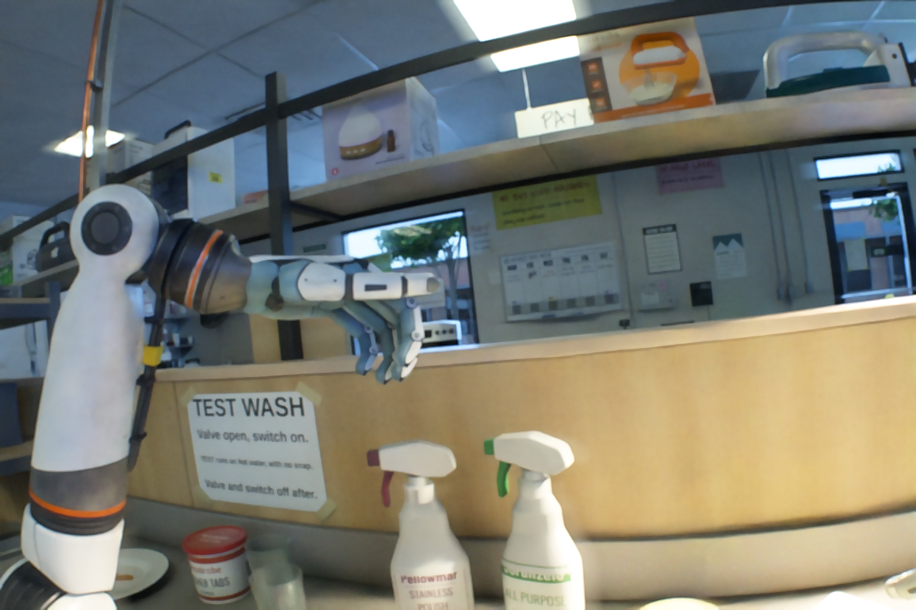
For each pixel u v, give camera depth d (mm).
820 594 492
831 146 3945
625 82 723
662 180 4497
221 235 334
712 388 580
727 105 654
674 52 691
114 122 2832
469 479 685
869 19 2268
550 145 757
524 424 659
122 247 292
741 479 566
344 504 753
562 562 506
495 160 810
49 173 3346
